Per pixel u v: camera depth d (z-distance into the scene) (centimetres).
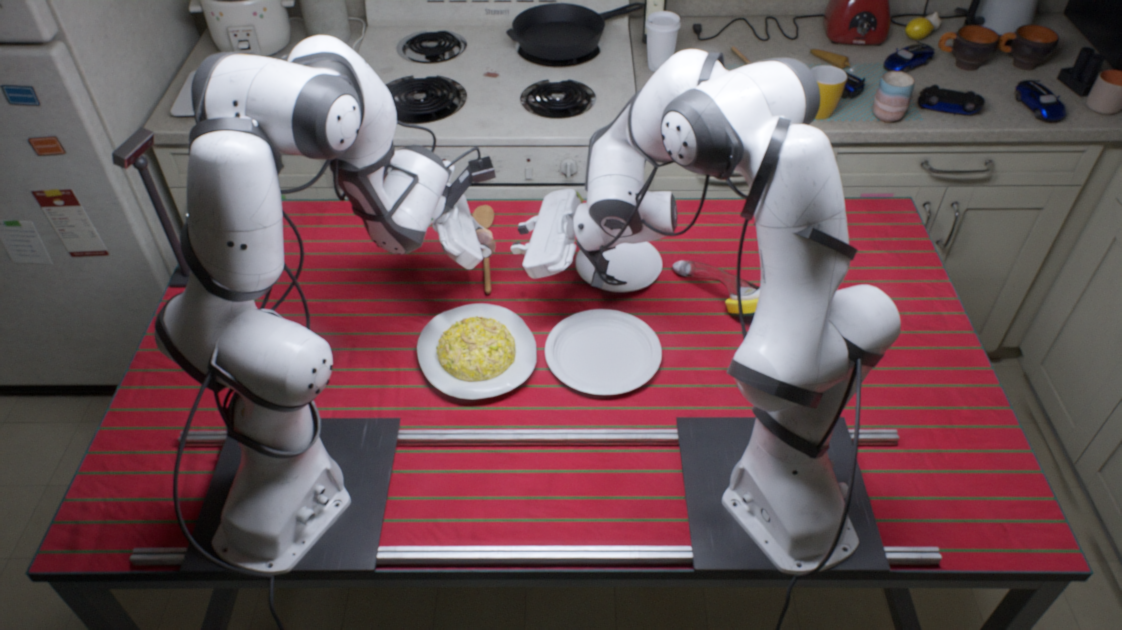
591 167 146.3
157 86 227.9
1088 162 217.2
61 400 268.8
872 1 230.5
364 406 155.1
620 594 221.1
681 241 187.6
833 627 214.7
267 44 231.1
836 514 127.4
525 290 176.7
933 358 162.5
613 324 168.9
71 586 137.0
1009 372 274.3
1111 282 221.2
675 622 215.7
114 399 156.7
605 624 215.5
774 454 125.6
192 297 108.3
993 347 265.2
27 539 234.1
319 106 101.0
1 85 188.2
